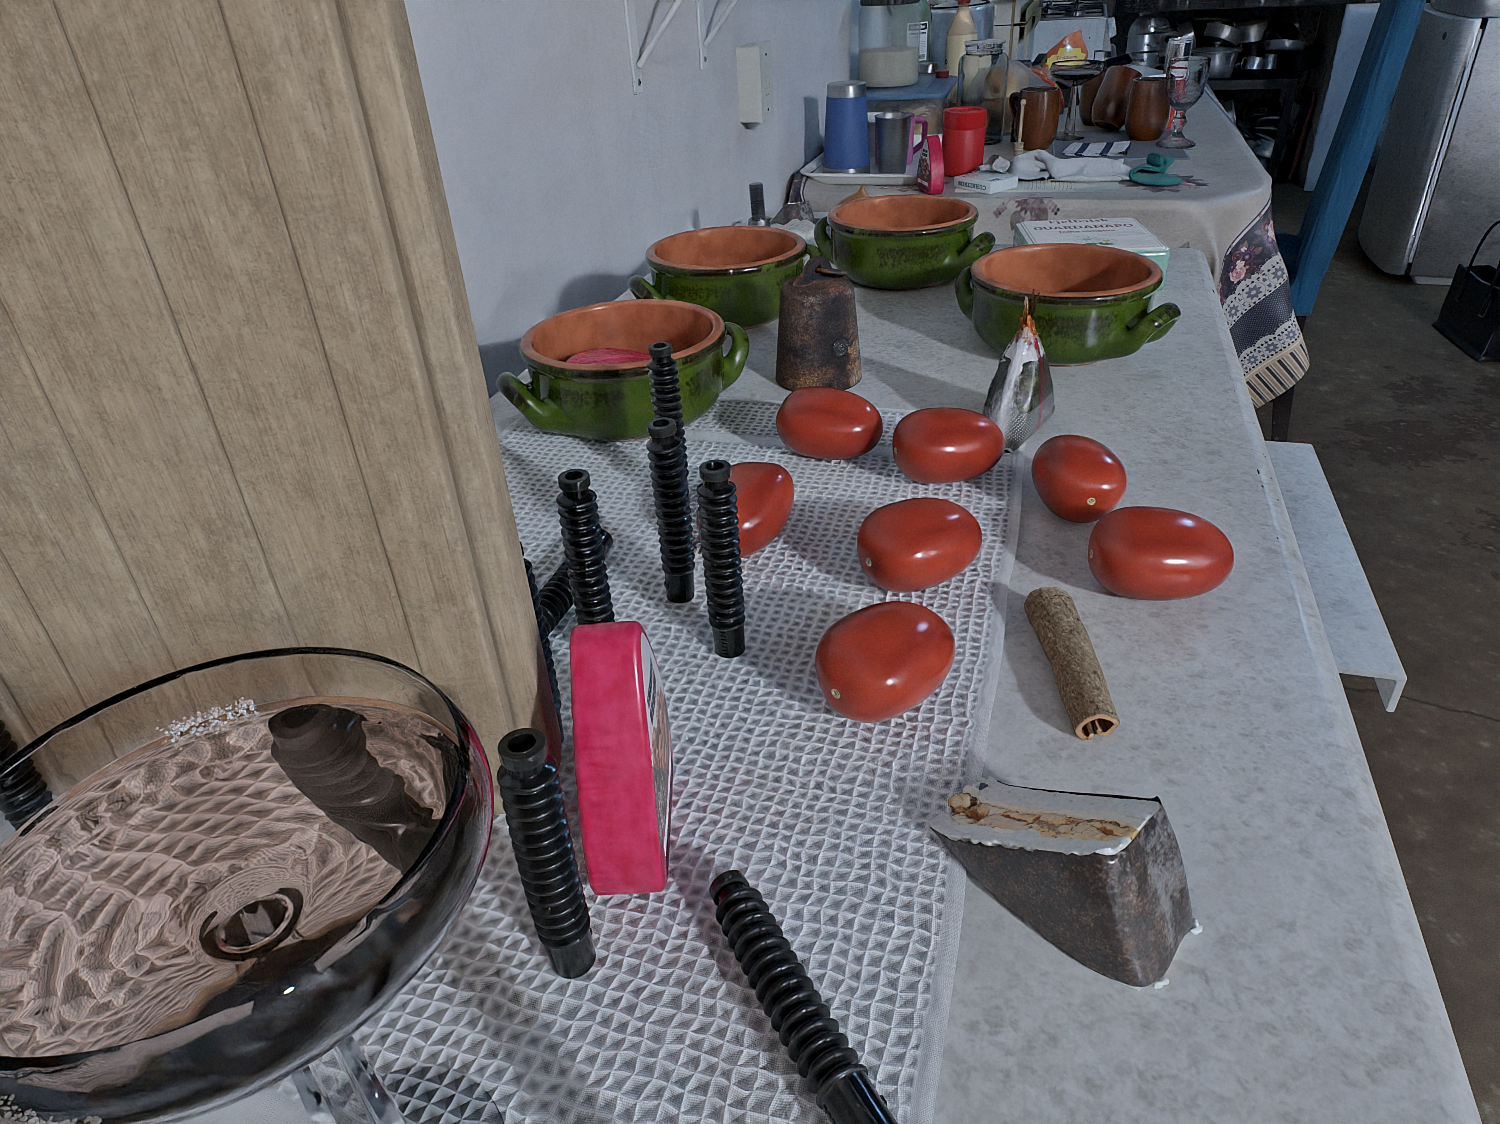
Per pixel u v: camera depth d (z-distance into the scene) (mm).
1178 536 477
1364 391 2865
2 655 360
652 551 566
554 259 1094
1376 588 2039
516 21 968
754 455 664
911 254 919
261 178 264
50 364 296
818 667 418
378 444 306
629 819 335
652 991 327
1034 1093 294
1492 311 2965
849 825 383
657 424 474
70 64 251
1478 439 2573
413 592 337
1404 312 3396
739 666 471
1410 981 319
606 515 605
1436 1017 310
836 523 581
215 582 338
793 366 750
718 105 1540
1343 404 2799
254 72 250
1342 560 556
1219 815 381
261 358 292
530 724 368
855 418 622
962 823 372
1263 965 326
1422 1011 310
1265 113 5040
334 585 337
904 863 366
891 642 410
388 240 273
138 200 269
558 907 312
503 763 281
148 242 275
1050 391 662
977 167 1884
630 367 638
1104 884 312
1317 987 318
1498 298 2943
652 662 359
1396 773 1604
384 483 314
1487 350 2976
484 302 969
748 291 846
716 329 687
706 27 1455
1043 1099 293
